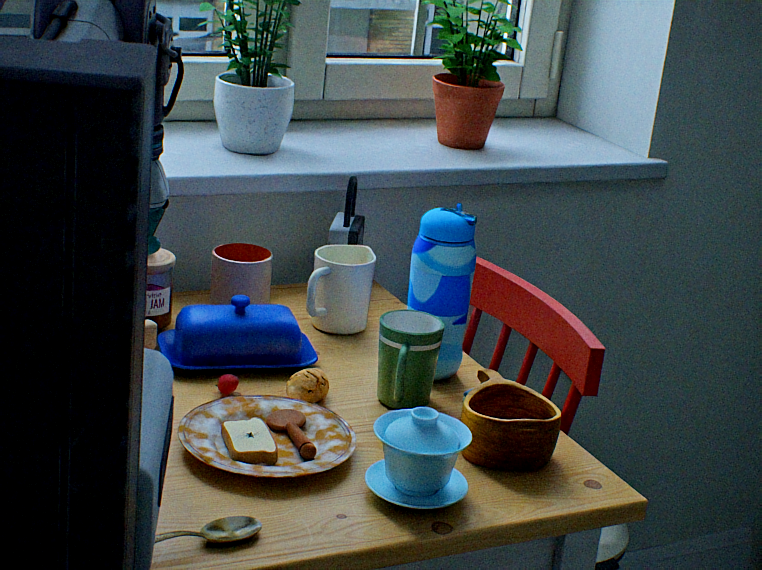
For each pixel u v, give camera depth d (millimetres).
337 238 1784
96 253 590
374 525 1273
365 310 1720
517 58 2284
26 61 573
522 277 2113
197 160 1846
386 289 2003
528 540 1322
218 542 1205
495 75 2061
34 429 617
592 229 2143
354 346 1687
